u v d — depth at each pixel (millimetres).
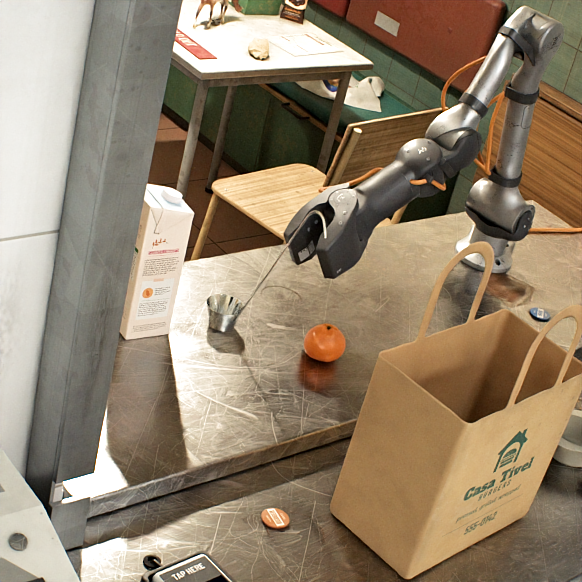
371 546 1469
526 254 2210
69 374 1210
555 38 1856
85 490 1400
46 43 1056
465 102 1837
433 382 1528
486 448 1381
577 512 1631
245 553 1420
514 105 1951
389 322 1889
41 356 1254
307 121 4020
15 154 1100
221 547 1419
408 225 2200
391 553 1445
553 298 2085
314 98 3983
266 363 1715
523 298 2060
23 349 1237
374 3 4255
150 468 1462
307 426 1608
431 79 4176
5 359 1229
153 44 1047
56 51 1067
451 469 1347
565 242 2296
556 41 1863
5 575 1062
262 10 3716
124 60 1038
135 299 1650
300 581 1399
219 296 1778
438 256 2122
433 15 4044
